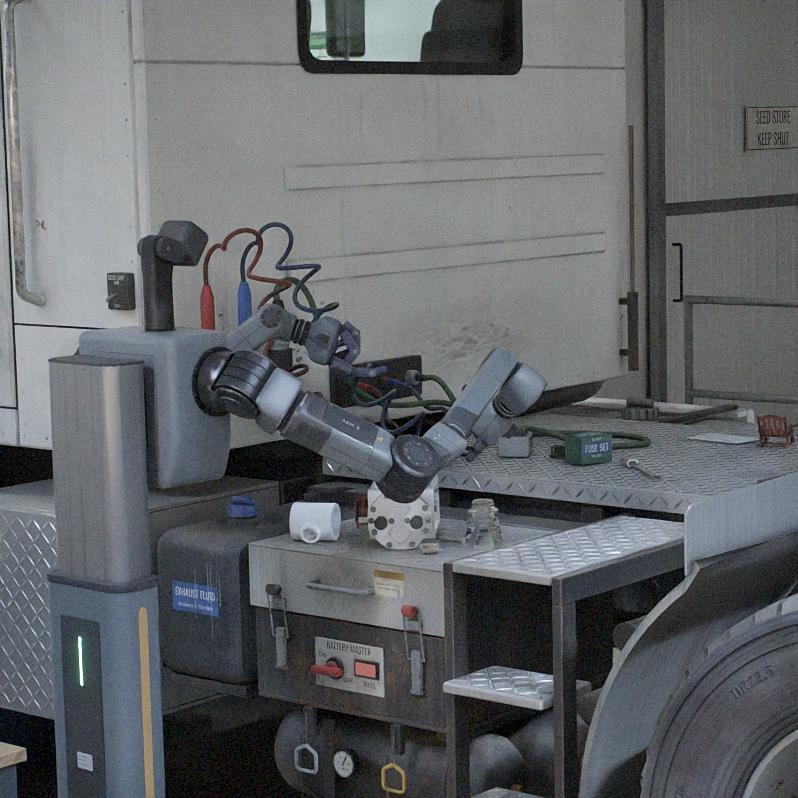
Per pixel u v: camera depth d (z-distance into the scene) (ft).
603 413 22.245
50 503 17.549
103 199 17.150
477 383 14.494
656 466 17.375
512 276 20.577
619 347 22.077
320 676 15.948
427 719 15.355
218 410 13.772
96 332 14.138
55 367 13.777
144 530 13.712
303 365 17.227
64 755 14.075
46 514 17.153
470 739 15.645
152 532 17.269
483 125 20.078
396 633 15.450
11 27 17.279
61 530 13.920
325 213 18.443
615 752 14.203
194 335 13.775
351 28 25.378
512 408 14.916
